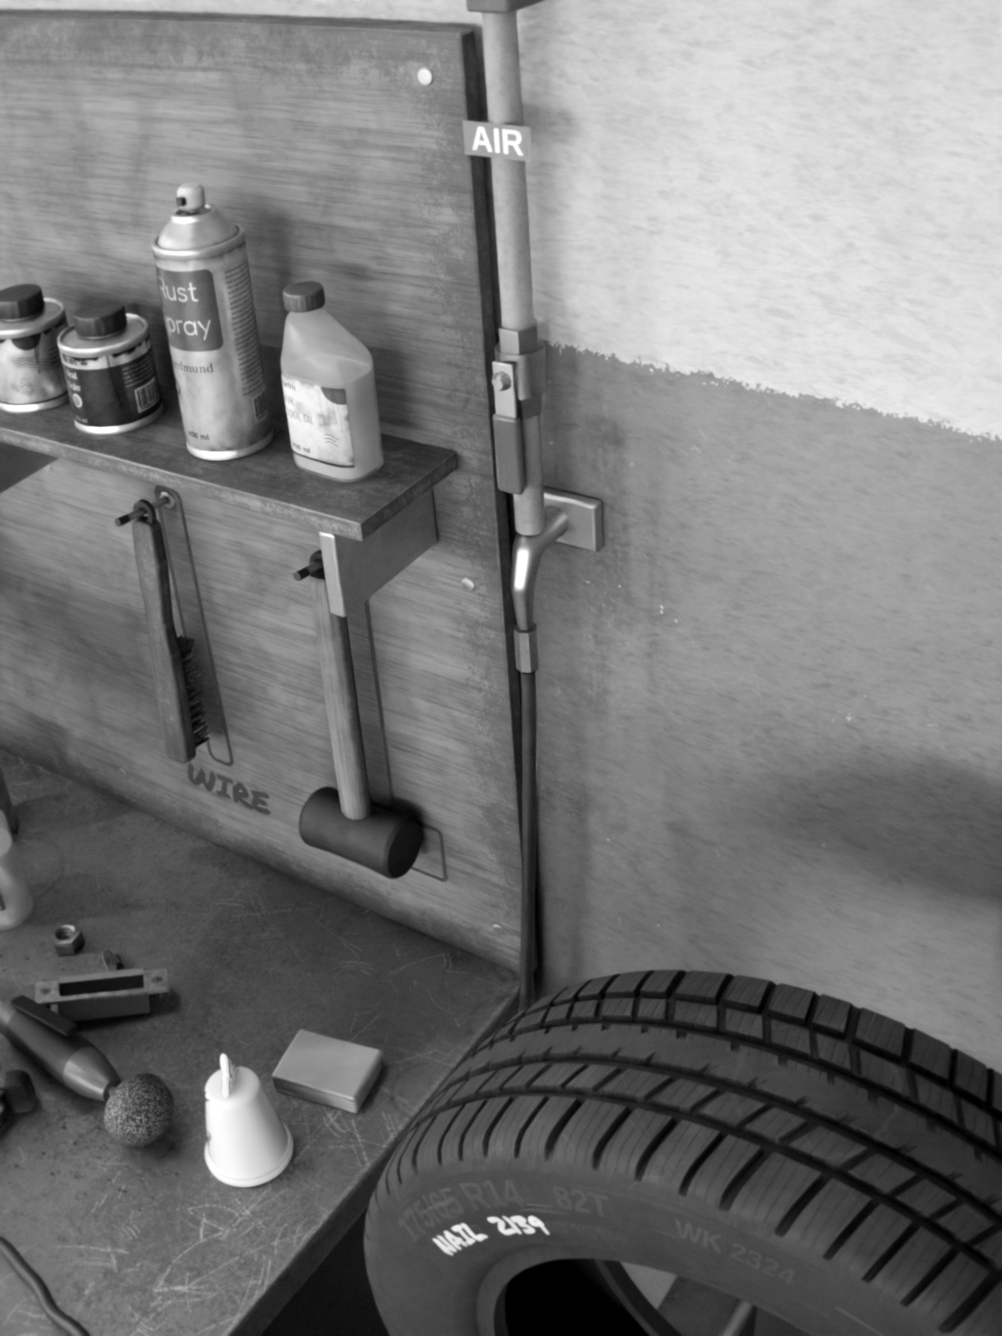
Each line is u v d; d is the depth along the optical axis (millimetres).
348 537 1051
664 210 956
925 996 1182
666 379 1023
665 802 1231
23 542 1500
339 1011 1385
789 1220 735
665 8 882
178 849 1586
